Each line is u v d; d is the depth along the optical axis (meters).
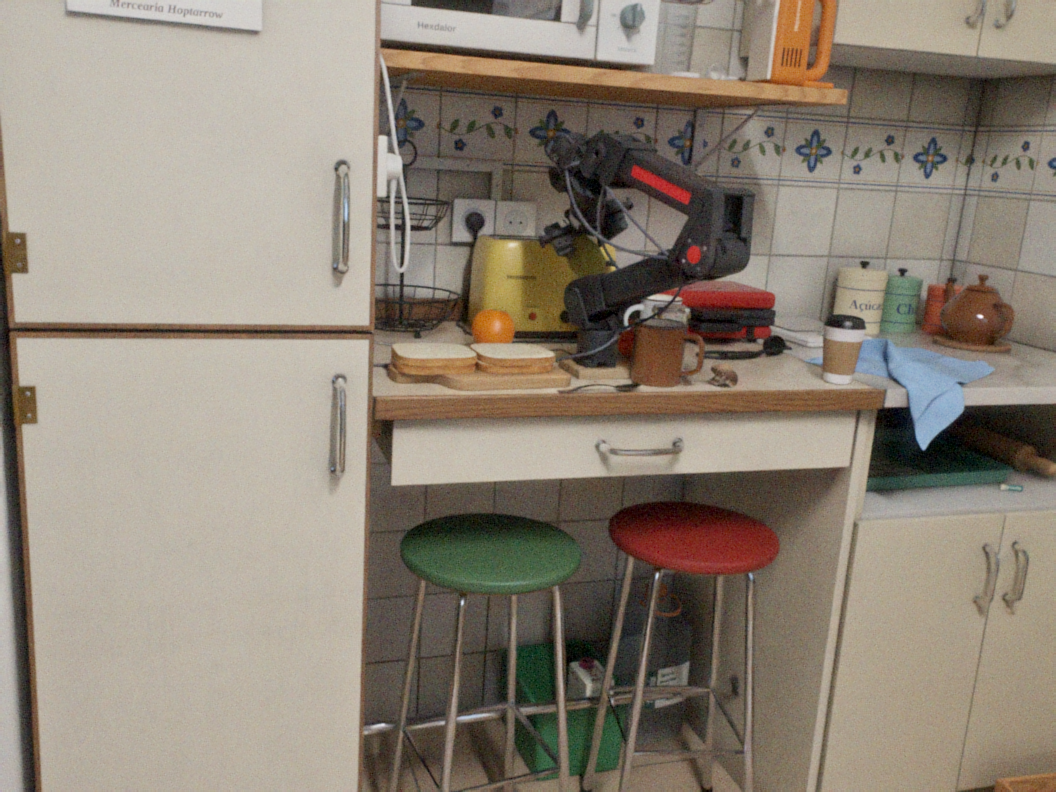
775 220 2.180
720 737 2.129
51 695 1.339
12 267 1.195
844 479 1.698
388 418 1.381
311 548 1.396
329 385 1.346
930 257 2.325
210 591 1.368
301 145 1.259
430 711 2.226
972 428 2.259
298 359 1.325
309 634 1.427
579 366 1.578
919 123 2.228
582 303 1.554
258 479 1.349
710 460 1.583
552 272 1.837
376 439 1.621
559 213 2.029
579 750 2.042
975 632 1.840
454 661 1.537
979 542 1.789
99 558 1.312
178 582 1.352
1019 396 1.706
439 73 1.545
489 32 1.522
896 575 1.751
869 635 1.767
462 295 2.010
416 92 1.885
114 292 1.237
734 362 1.766
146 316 1.255
